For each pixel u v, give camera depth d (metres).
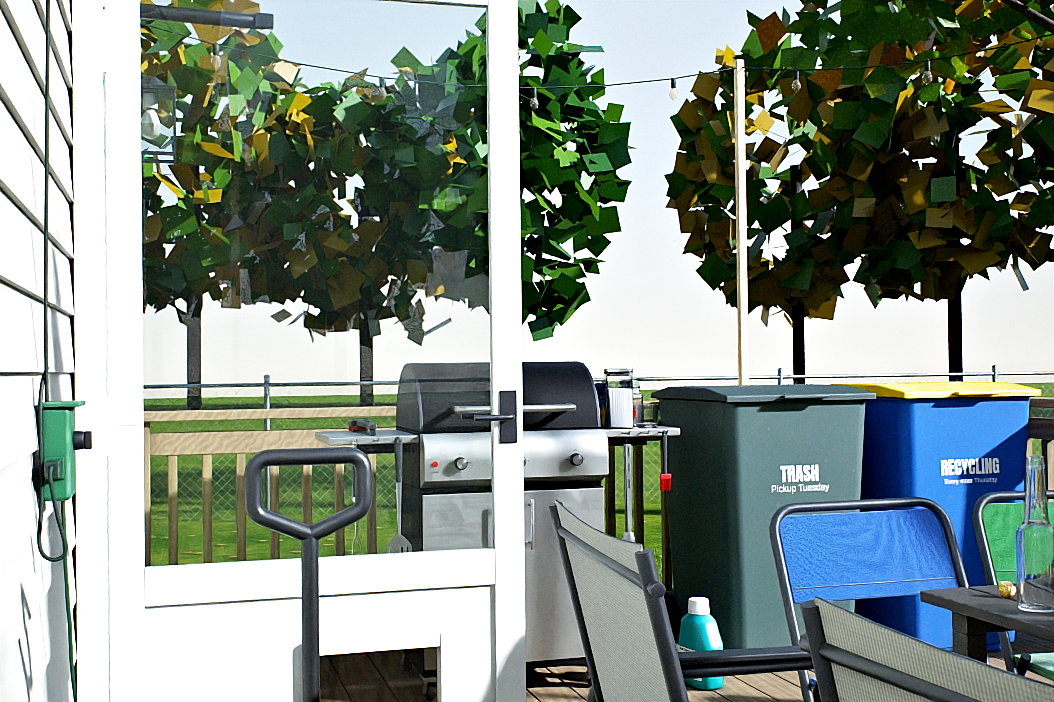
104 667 2.424
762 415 4.255
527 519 4.020
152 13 2.522
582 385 4.170
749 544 4.258
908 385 4.565
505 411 2.707
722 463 4.278
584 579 1.733
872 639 0.964
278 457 1.499
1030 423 4.842
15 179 1.550
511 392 2.711
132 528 2.485
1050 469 4.757
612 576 1.531
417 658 4.024
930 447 4.451
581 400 4.135
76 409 2.384
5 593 1.460
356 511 1.526
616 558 1.483
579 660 4.076
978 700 0.854
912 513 2.654
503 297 2.714
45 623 1.879
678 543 4.703
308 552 1.508
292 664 2.579
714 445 4.334
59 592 2.106
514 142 2.726
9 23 1.559
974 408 4.499
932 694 0.897
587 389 4.163
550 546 4.041
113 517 2.475
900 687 0.935
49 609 1.945
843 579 2.544
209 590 2.526
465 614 2.686
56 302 2.043
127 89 2.495
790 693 4.019
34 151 1.826
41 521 1.736
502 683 2.699
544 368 4.210
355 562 2.612
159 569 2.498
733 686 4.114
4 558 1.414
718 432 4.296
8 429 1.480
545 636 4.031
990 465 4.524
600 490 4.094
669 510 4.772
